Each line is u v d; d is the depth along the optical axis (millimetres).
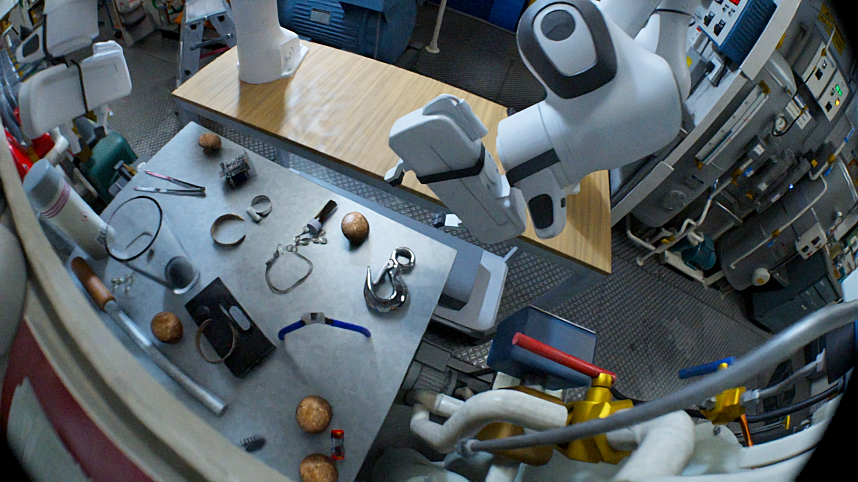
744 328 1469
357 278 447
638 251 1695
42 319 65
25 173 258
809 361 1205
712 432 229
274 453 294
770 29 472
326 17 1722
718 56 799
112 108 1668
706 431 231
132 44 2169
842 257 884
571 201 657
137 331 314
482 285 1261
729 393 149
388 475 477
